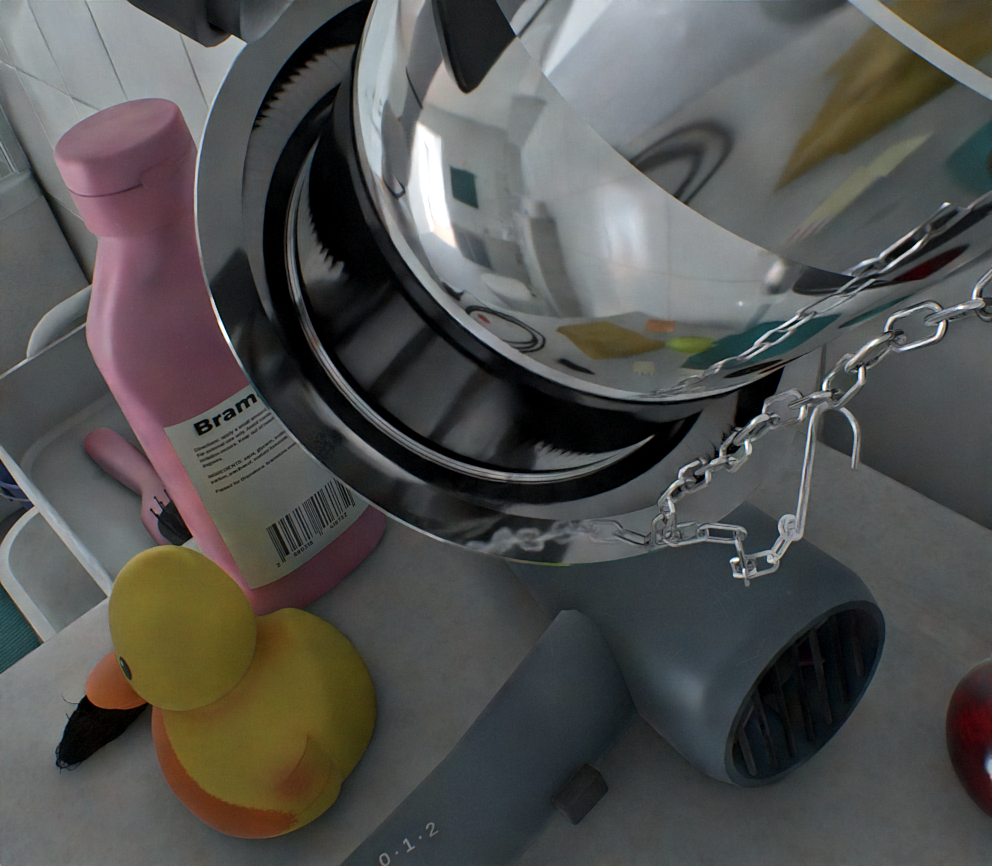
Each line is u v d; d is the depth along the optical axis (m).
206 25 0.055
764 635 0.279
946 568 0.374
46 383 0.803
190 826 0.356
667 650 0.295
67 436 0.821
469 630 0.396
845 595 0.288
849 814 0.315
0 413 0.781
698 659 0.287
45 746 0.393
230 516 0.371
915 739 0.329
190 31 0.055
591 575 0.322
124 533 0.725
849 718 0.339
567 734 0.305
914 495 0.402
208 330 0.328
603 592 0.317
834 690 0.326
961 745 0.293
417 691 0.381
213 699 0.322
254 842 0.347
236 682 0.327
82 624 0.436
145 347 0.319
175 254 0.311
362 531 0.421
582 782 0.299
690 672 0.288
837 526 0.398
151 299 0.316
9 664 1.549
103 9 0.922
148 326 0.318
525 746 0.302
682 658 0.291
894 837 0.307
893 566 0.380
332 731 0.342
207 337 0.329
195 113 0.893
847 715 0.322
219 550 0.384
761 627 0.280
